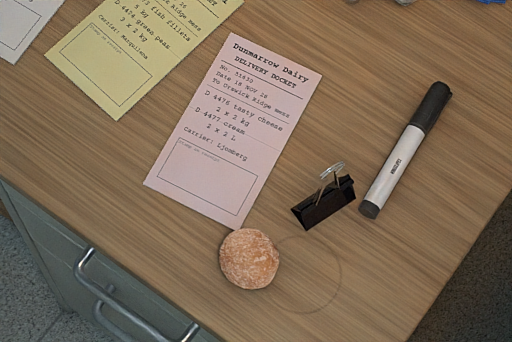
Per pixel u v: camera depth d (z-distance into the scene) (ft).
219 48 3.263
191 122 3.173
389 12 3.317
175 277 3.023
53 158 3.133
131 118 3.181
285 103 3.200
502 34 3.301
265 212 3.093
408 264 3.050
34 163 3.127
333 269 3.041
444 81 3.243
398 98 3.221
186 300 3.002
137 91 3.203
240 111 3.189
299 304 3.005
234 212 3.084
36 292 5.477
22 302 5.459
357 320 2.993
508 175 3.147
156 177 3.114
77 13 3.292
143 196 3.100
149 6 3.298
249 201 3.096
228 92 3.208
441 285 3.033
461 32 3.300
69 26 3.277
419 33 3.295
